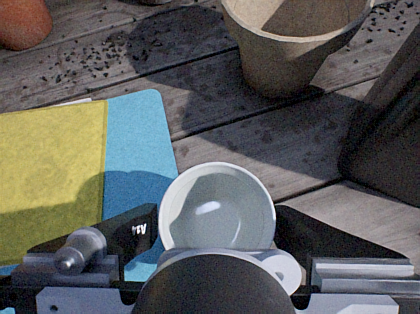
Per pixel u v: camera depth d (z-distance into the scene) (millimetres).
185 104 323
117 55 363
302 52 221
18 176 293
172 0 398
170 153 296
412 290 106
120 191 283
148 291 81
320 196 269
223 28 368
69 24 394
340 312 95
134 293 107
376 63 327
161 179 285
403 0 364
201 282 73
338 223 257
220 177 225
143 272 250
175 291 71
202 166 183
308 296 106
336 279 106
